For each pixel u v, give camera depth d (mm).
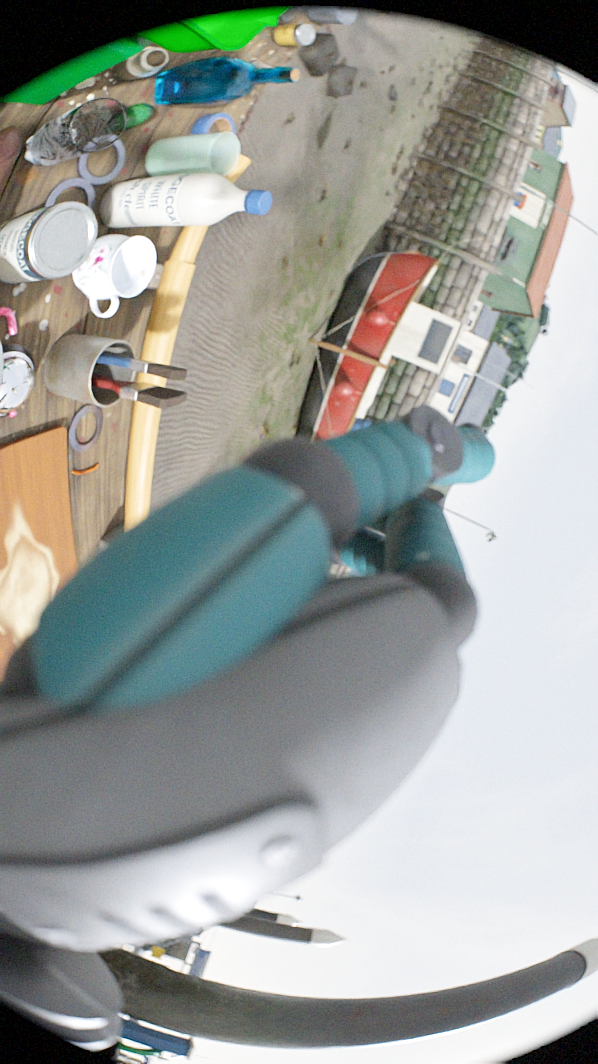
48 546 483
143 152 194
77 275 270
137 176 228
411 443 52
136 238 268
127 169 203
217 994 436
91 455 532
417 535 56
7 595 403
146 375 487
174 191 216
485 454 65
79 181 161
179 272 388
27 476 380
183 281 402
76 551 592
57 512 480
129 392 357
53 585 527
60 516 491
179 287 405
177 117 164
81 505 560
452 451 58
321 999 514
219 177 217
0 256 144
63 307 301
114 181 206
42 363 325
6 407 263
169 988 389
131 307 430
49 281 250
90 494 576
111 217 242
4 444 321
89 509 590
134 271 337
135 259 324
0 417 298
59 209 136
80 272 265
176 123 175
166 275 389
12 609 422
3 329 231
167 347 469
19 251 145
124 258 321
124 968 410
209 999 390
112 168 183
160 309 422
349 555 100
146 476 604
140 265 328
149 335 449
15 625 436
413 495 56
